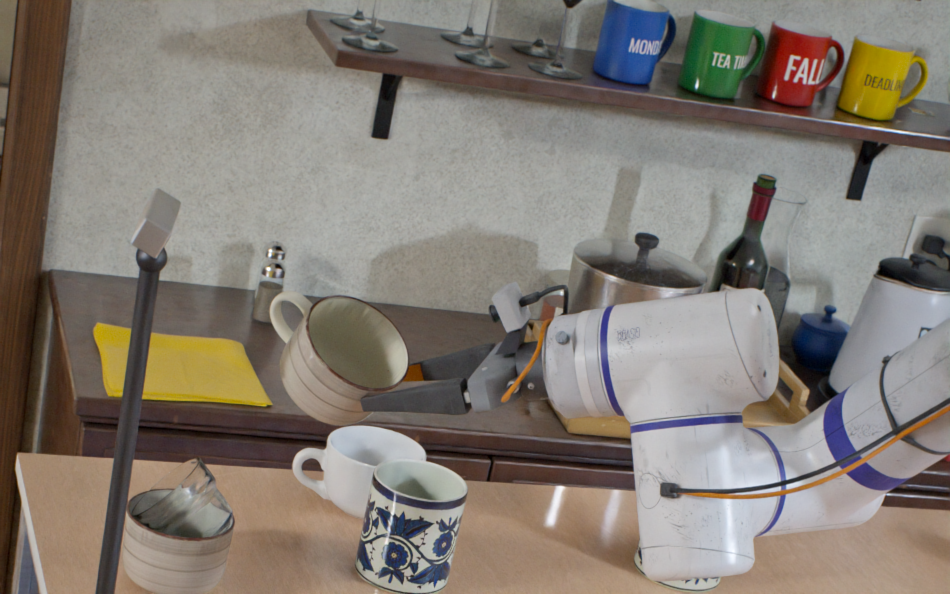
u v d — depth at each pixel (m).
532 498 2.439
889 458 1.754
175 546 1.995
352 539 2.244
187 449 2.488
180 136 2.741
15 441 2.884
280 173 2.800
